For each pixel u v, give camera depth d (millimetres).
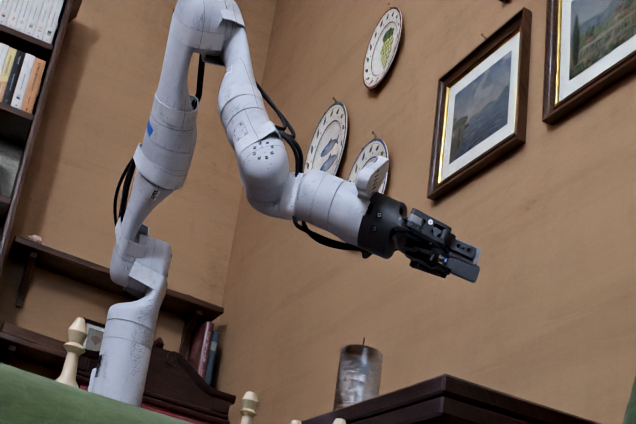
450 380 986
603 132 1552
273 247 3049
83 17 3479
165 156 1552
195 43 1473
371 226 1254
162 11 3641
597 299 1451
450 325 1863
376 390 1414
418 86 2322
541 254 1632
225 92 1396
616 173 1490
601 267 1463
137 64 3533
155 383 2285
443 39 2257
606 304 1427
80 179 3313
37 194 3227
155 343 2312
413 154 2243
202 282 3426
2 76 3024
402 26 2526
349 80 2804
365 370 1408
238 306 3234
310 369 2479
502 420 1003
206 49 1499
